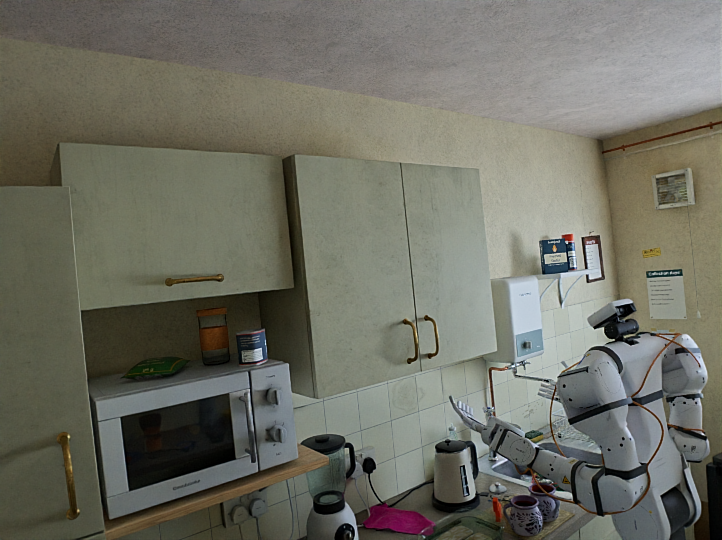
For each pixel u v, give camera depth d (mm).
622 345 1360
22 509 744
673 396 1440
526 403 2455
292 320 1451
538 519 1515
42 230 790
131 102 1432
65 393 794
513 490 1854
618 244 3103
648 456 1300
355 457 1777
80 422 804
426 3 1317
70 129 1330
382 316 1523
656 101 2388
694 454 1386
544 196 2683
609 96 2254
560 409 2399
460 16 1404
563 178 2814
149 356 1418
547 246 2440
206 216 1243
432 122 2192
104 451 999
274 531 1604
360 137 1941
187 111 1533
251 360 1265
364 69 1717
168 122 1495
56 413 784
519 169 2561
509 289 2129
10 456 741
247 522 1551
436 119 2209
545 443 2307
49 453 773
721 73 2047
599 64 1854
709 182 2659
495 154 2448
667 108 2526
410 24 1426
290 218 1415
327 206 1429
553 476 1345
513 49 1660
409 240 1612
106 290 1092
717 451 2710
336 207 1448
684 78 2080
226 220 1274
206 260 1235
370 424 1868
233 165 1295
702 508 2770
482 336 1796
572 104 2331
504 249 2438
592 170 3025
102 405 1004
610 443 1197
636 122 2762
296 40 1457
